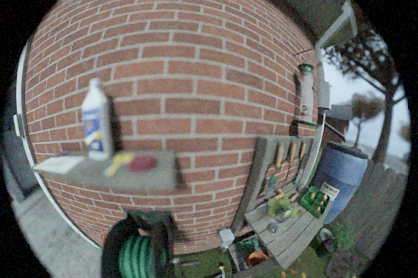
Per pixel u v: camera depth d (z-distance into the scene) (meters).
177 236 0.510
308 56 0.406
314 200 0.378
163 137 0.326
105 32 0.126
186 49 0.257
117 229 0.203
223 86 0.330
